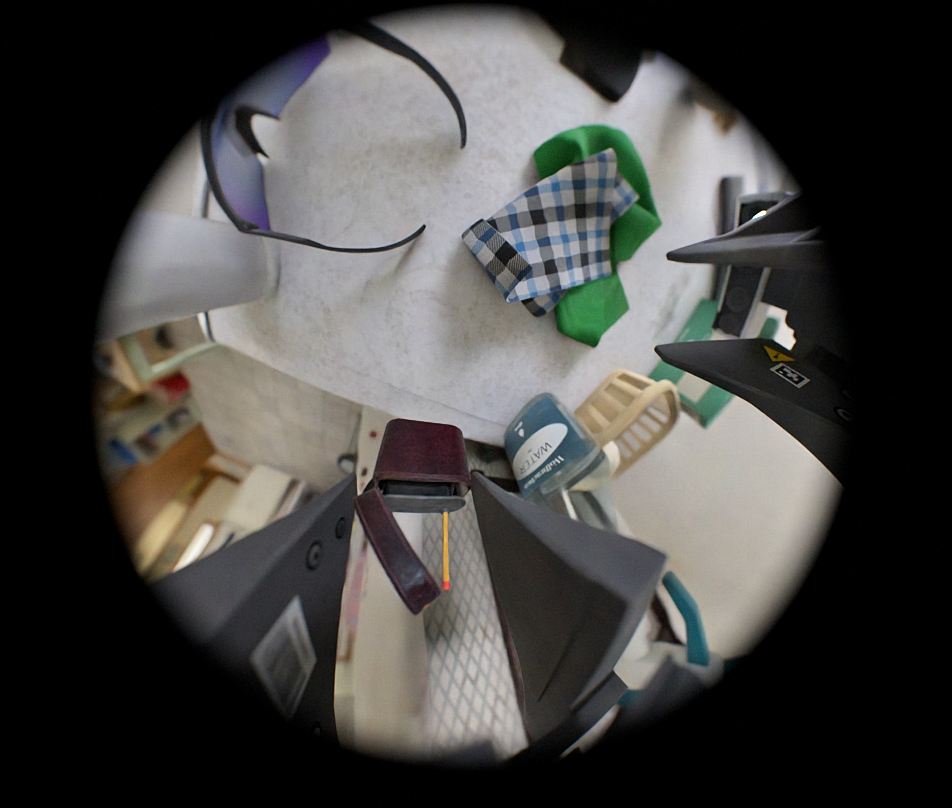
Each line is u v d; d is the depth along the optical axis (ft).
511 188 0.274
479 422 0.670
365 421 1.441
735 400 0.551
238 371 2.841
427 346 0.470
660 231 0.324
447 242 0.333
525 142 0.208
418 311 0.413
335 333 0.399
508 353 0.520
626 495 1.016
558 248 0.328
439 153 0.214
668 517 0.694
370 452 1.689
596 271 0.377
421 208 0.280
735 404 0.547
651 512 0.804
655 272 0.407
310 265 0.291
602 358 0.586
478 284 0.398
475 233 0.290
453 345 0.480
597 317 0.432
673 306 0.489
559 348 0.535
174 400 2.032
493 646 0.230
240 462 4.819
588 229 0.307
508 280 0.303
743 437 0.464
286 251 0.254
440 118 0.165
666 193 0.249
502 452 1.105
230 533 2.724
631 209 0.258
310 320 0.363
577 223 0.297
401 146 0.192
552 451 0.447
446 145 0.204
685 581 0.409
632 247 0.334
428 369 0.509
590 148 0.198
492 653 0.213
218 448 4.127
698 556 0.430
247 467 5.075
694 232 0.310
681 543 0.548
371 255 0.318
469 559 0.451
